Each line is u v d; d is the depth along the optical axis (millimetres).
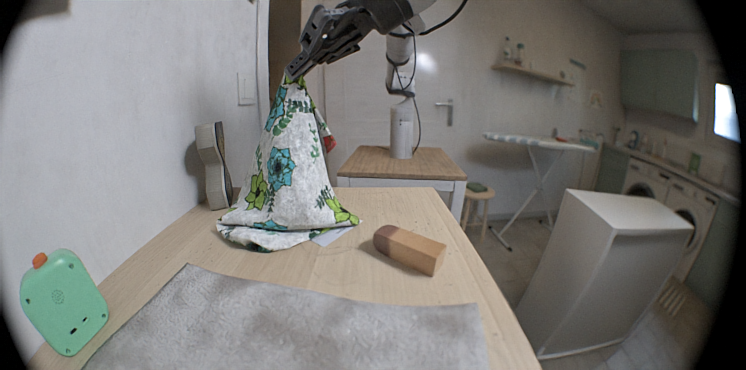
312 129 272
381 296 178
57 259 54
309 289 186
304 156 258
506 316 138
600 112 1472
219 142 317
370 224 297
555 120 1578
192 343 109
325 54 252
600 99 1420
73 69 81
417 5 194
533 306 771
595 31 1152
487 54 1449
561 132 1610
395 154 839
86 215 124
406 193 395
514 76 1488
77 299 64
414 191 403
